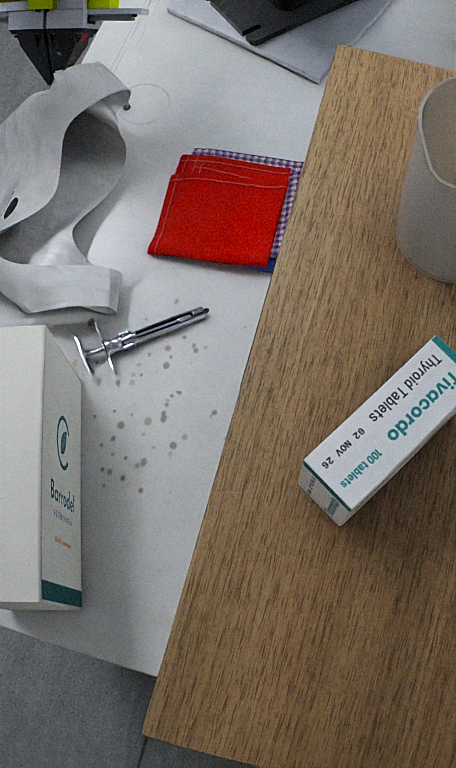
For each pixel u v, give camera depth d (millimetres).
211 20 948
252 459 378
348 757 329
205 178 861
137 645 709
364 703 337
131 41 954
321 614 352
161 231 848
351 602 354
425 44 941
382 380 390
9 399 635
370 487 322
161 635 712
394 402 333
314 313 403
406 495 370
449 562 358
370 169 432
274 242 831
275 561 362
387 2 955
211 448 771
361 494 321
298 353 396
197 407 786
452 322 399
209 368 799
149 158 888
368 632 349
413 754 328
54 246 815
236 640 350
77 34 711
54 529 642
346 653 346
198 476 762
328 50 925
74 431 748
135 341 799
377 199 425
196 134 898
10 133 939
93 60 945
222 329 813
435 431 352
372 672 342
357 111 446
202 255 827
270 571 360
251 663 346
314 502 370
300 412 386
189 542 741
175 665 346
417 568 358
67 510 695
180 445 773
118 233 856
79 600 710
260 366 394
